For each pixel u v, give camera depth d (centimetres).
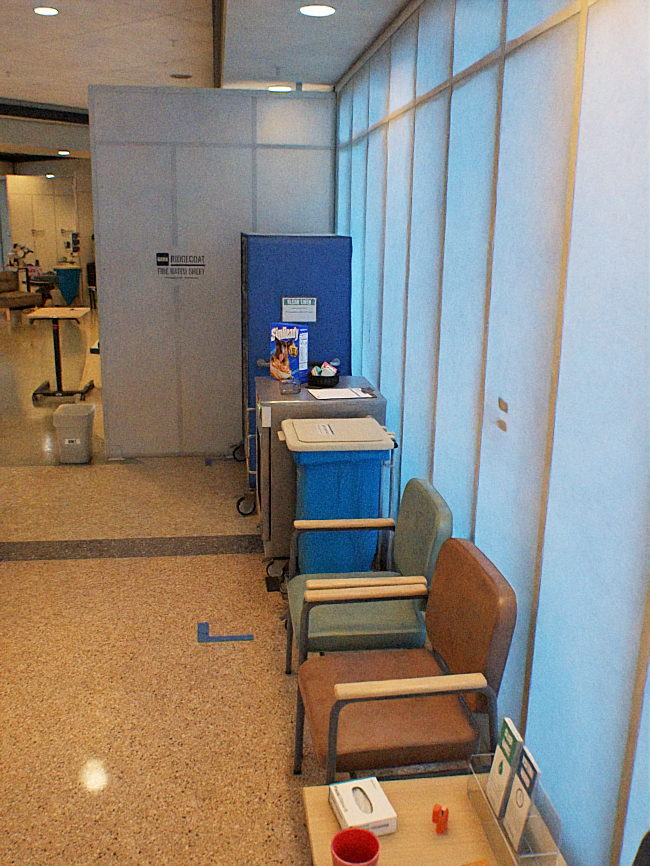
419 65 350.5
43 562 437.1
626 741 178.7
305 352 432.8
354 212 524.3
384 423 402.3
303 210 604.5
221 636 362.5
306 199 602.8
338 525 318.0
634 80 170.4
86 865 230.6
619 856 181.4
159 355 617.3
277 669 336.6
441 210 321.0
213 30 617.2
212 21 589.9
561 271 209.2
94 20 627.8
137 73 858.0
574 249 201.8
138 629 367.5
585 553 198.9
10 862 230.8
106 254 594.0
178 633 364.6
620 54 175.9
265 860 234.2
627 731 178.3
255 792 262.9
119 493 549.9
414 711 229.5
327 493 356.4
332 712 205.3
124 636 361.0
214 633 365.3
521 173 236.1
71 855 234.2
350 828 174.3
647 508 169.1
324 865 176.2
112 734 291.3
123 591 404.9
